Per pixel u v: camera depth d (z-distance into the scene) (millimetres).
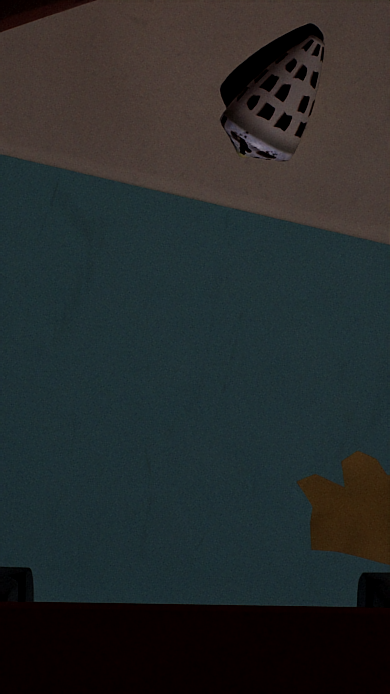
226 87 297
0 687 53
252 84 278
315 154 295
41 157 334
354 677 55
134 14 299
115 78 310
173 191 321
